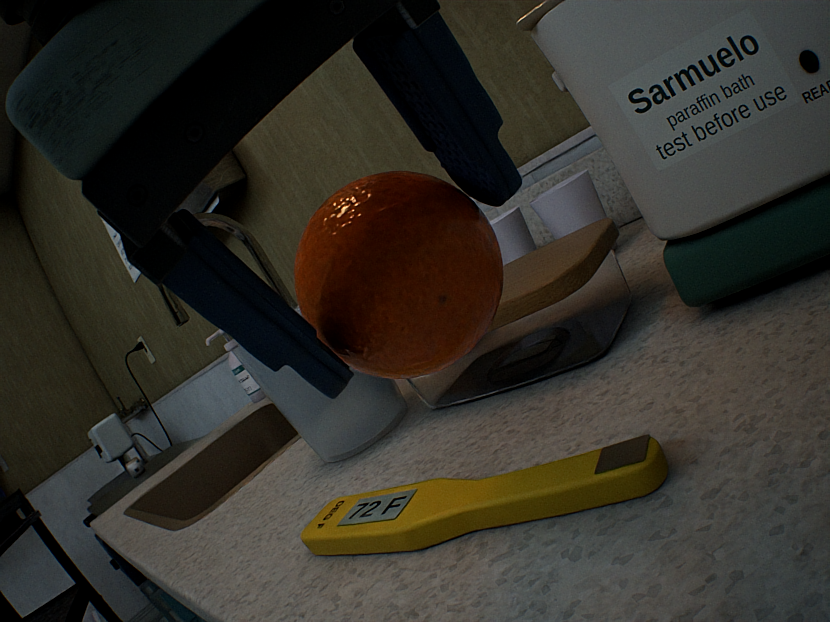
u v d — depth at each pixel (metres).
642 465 0.172
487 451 0.296
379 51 0.146
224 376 1.536
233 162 1.052
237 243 1.199
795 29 0.167
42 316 2.514
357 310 0.166
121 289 1.805
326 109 0.875
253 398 1.139
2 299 2.348
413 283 0.162
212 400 1.681
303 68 0.109
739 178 0.220
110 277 1.834
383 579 0.223
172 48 0.090
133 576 1.258
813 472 0.123
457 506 0.222
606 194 0.630
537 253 0.411
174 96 0.095
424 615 0.181
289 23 0.103
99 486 2.444
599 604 0.138
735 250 0.240
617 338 0.332
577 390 0.299
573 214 0.530
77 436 2.461
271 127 0.969
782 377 0.177
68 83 0.079
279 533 0.344
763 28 0.178
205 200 1.040
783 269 0.228
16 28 1.428
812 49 0.166
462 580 0.192
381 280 0.162
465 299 0.170
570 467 0.199
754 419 0.169
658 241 0.477
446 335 0.172
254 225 1.131
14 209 2.518
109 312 2.018
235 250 1.216
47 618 1.100
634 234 0.562
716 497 0.148
